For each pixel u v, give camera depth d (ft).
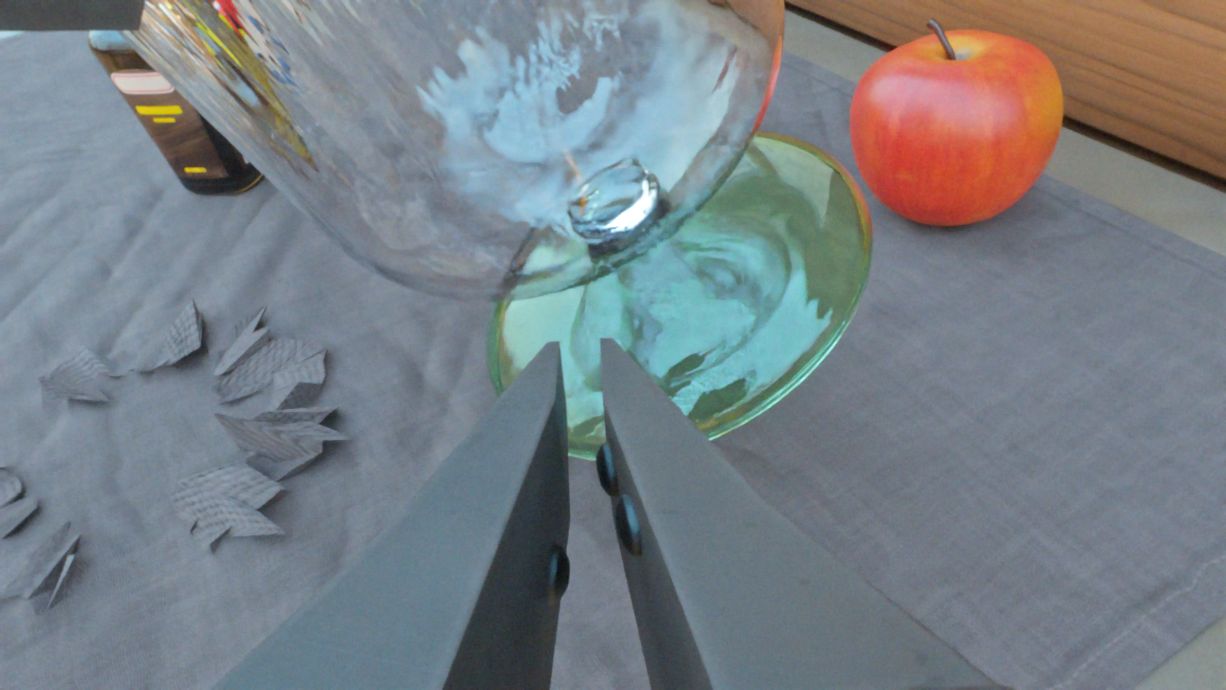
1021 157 0.833
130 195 1.235
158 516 0.770
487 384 0.855
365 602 0.190
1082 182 1.008
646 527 0.220
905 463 0.727
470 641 0.183
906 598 0.634
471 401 0.839
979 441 0.735
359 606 0.188
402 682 0.166
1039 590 0.627
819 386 0.805
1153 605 0.609
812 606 0.179
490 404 0.833
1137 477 0.691
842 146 1.122
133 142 1.367
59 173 1.312
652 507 0.217
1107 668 0.580
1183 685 0.570
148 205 1.207
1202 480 0.682
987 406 0.764
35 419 0.890
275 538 0.738
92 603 0.709
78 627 0.693
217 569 0.721
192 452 0.827
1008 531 0.666
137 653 0.669
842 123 1.163
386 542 0.210
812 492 0.715
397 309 0.963
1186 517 0.659
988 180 0.846
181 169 1.171
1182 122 1.012
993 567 0.645
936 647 0.166
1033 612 0.615
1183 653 0.586
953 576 0.643
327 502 0.763
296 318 0.969
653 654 0.252
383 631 0.180
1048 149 0.848
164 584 0.715
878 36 1.380
